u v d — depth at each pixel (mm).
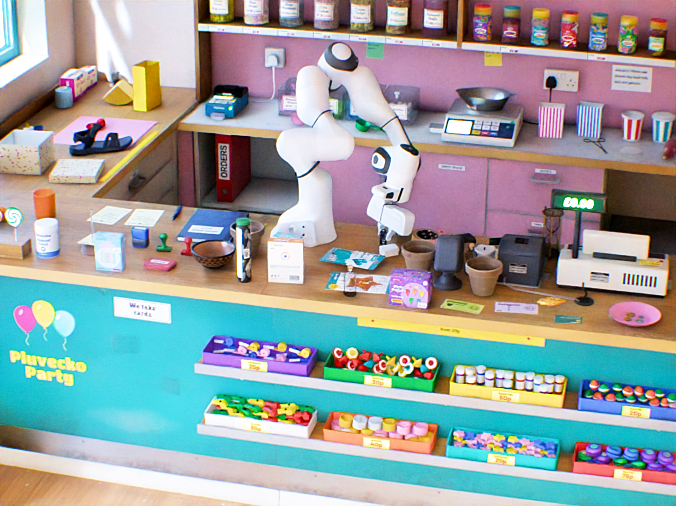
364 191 5908
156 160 5796
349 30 5952
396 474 4693
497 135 5702
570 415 4285
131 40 6337
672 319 4229
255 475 4831
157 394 4796
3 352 4886
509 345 4397
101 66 6426
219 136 6032
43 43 6115
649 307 4262
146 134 5759
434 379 4371
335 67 4726
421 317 4267
